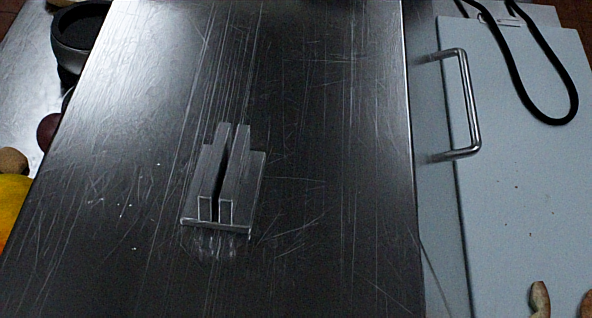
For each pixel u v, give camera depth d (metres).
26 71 1.099
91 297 0.461
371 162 0.566
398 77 0.643
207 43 0.655
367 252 0.504
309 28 0.684
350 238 0.512
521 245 0.889
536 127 1.045
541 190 0.958
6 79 1.083
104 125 0.571
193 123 0.580
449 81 1.103
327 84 0.628
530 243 0.892
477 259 0.868
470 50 1.164
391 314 0.470
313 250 0.501
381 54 0.665
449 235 0.773
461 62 1.011
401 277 0.492
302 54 0.655
